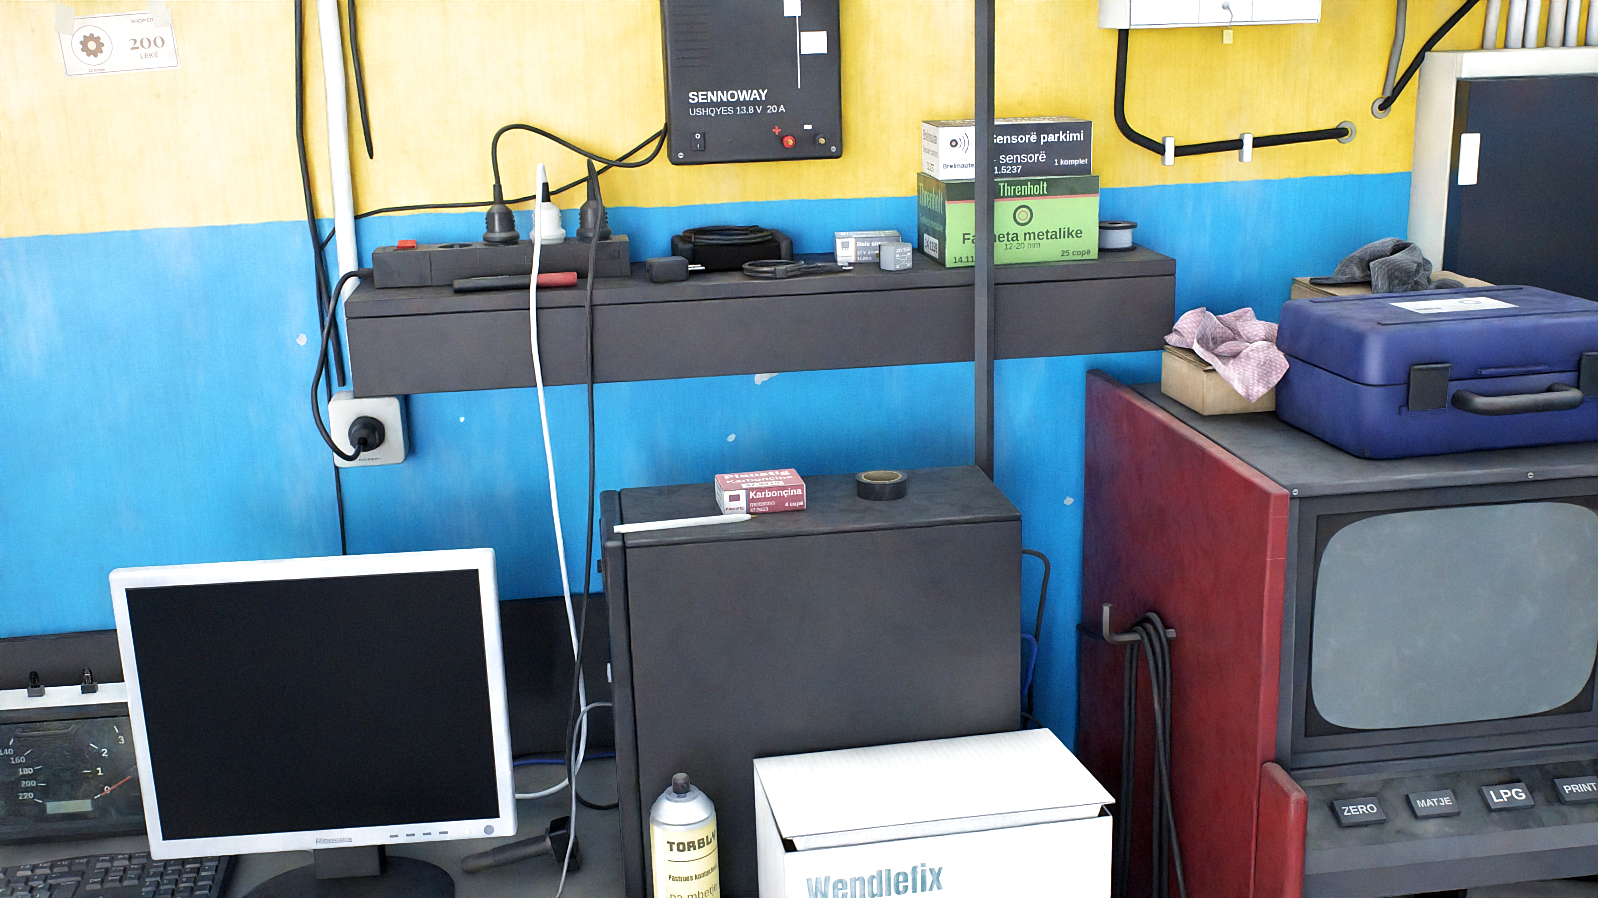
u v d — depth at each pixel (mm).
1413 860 1532
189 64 1780
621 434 1956
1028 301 1786
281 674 1598
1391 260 1708
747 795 1633
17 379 1841
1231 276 2012
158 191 1809
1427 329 1506
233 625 1580
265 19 1778
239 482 1907
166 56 1773
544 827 1839
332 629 1590
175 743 1607
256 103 1800
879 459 2010
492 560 1589
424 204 1848
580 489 1967
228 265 1841
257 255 1842
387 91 1816
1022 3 1889
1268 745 1504
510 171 1857
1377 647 1544
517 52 1824
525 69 1830
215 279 1843
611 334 1731
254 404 1886
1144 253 1845
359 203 1843
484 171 1853
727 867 1651
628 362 1742
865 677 1617
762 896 1607
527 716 2010
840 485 1706
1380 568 1523
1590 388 1538
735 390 1962
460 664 1611
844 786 1520
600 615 1989
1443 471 1491
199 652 1584
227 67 1786
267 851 1648
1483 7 1968
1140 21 1806
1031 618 2096
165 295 1840
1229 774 1576
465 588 1591
